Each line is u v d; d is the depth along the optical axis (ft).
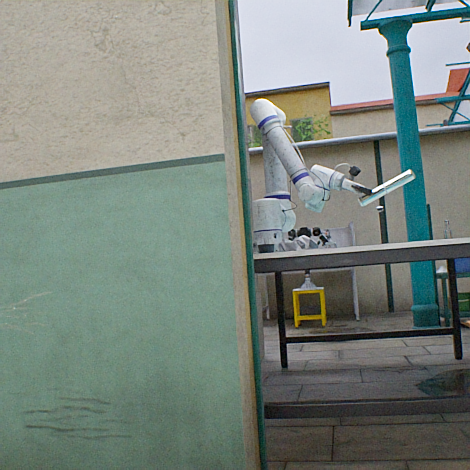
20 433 4.220
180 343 3.961
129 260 4.096
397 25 15.842
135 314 4.056
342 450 5.957
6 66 4.483
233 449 3.819
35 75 4.408
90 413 4.090
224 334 3.890
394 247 5.453
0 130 4.451
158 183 4.083
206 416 3.880
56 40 4.385
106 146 4.208
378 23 16.254
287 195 9.218
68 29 4.365
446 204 22.749
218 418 3.859
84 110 4.276
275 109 9.150
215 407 3.870
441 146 22.947
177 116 4.088
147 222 4.082
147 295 4.044
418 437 6.165
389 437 6.270
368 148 23.661
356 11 21.560
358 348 13.537
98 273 4.148
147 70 4.172
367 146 23.677
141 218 4.096
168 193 4.059
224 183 3.964
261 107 8.880
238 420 3.825
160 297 4.019
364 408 5.436
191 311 3.958
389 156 23.430
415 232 15.482
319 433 6.673
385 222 23.252
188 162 4.038
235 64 4.663
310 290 19.346
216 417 3.863
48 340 4.212
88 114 4.265
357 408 5.450
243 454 3.800
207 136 4.022
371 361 11.522
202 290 3.949
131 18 4.237
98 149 4.222
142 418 3.991
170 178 4.063
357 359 11.922
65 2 4.392
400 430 6.501
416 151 15.643
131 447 3.996
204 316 3.933
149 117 4.140
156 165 4.096
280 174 9.233
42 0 4.447
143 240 4.080
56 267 4.236
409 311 22.765
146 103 4.154
